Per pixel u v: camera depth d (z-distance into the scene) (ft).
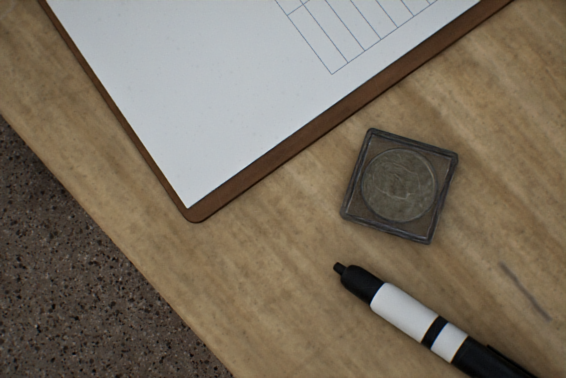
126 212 2.363
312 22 2.388
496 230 2.258
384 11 2.374
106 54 2.432
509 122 2.303
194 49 2.408
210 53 2.402
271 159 2.338
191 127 2.371
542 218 2.252
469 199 2.279
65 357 5.241
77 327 5.265
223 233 2.327
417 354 2.225
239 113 2.365
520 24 2.345
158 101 2.393
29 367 5.252
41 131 2.427
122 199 2.371
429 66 2.350
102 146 2.402
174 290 2.314
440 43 2.347
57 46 2.466
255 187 2.340
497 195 2.273
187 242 2.333
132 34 2.434
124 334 5.230
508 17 2.352
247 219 2.327
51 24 2.480
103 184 2.383
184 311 2.303
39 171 5.457
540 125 2.293
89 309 5.277
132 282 5.279
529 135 2.292
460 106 2.323
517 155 2.286
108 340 5.233
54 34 2.473
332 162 2.331
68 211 5.394
